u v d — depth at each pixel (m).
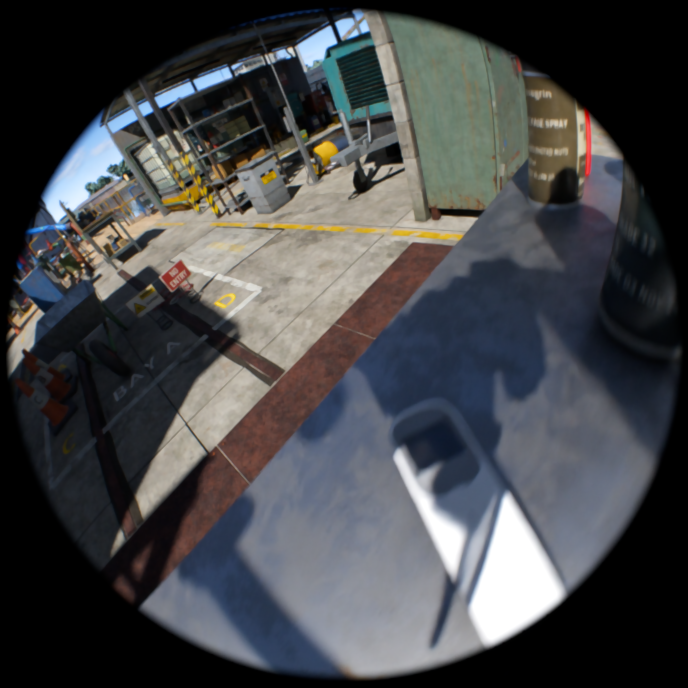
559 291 0.233
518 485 0.152
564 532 0.128
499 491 0.123
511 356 0.208
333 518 0.173
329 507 0.178
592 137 2.462
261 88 7.293
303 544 0.167
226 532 0.187
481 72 1.260
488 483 0.126
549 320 0.218
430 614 0.125
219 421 1.463
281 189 3.597
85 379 2.320
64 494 1.454
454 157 1.707
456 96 1.435
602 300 0.186
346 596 0.142
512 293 0.249
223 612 0.151
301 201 3.560
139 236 6.232
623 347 0.181
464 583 0.108
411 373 0.228
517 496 0.148
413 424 0.150
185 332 2.231
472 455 0.135
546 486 0.146
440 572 0.137
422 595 0.132
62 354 2.991
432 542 0.148
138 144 5.808
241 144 6.388
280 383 1.502
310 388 1.411
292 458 0.211
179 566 0.178
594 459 0.145
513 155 1.693
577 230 0.278
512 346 0.214
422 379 0.221
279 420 1.340
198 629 0.145
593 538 0.120
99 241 9.218
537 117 0.259
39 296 3.966
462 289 0.274
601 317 0.191
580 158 0.268
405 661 0.112
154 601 0.163
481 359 0.215
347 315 1.705
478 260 0.295
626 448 0.141
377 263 1.991
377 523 0.163
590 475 0.141
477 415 0.188
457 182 1.816
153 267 3.882
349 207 2.882
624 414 0.153
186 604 0.158
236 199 4.295
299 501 0.187
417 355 0.238
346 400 0.231
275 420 1.347
